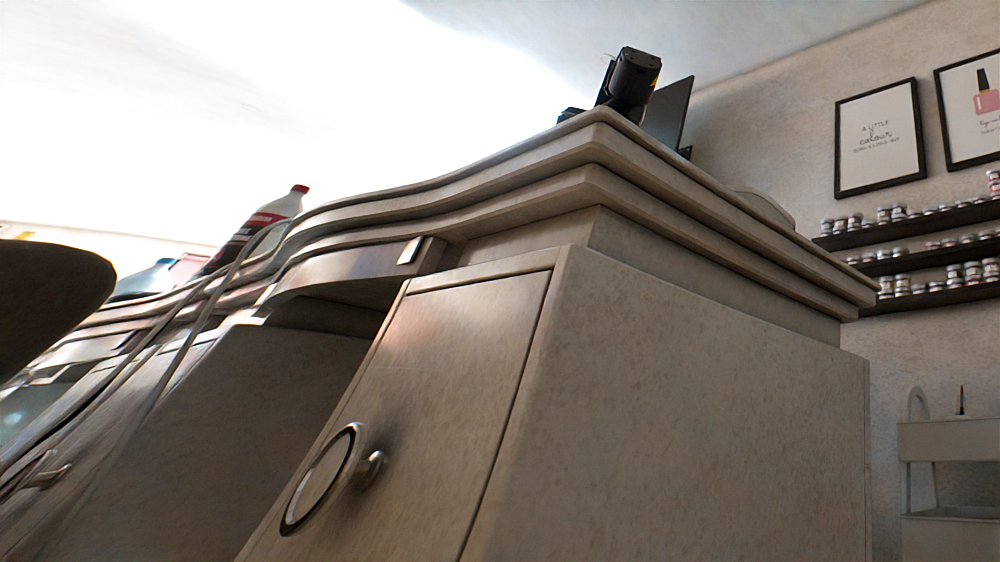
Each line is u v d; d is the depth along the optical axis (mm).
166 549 615
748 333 478
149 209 4644
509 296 354
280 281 626
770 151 2319
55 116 3289
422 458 304
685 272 474
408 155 3640
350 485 328
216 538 639
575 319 329
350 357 769
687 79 2549
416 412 336
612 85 707
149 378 722
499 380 308
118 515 599
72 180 4099
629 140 414
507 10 2407
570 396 307
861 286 695
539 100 3008
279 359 707
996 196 1550
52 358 1032
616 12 2416
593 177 396
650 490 332
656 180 430
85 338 1024
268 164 3845
